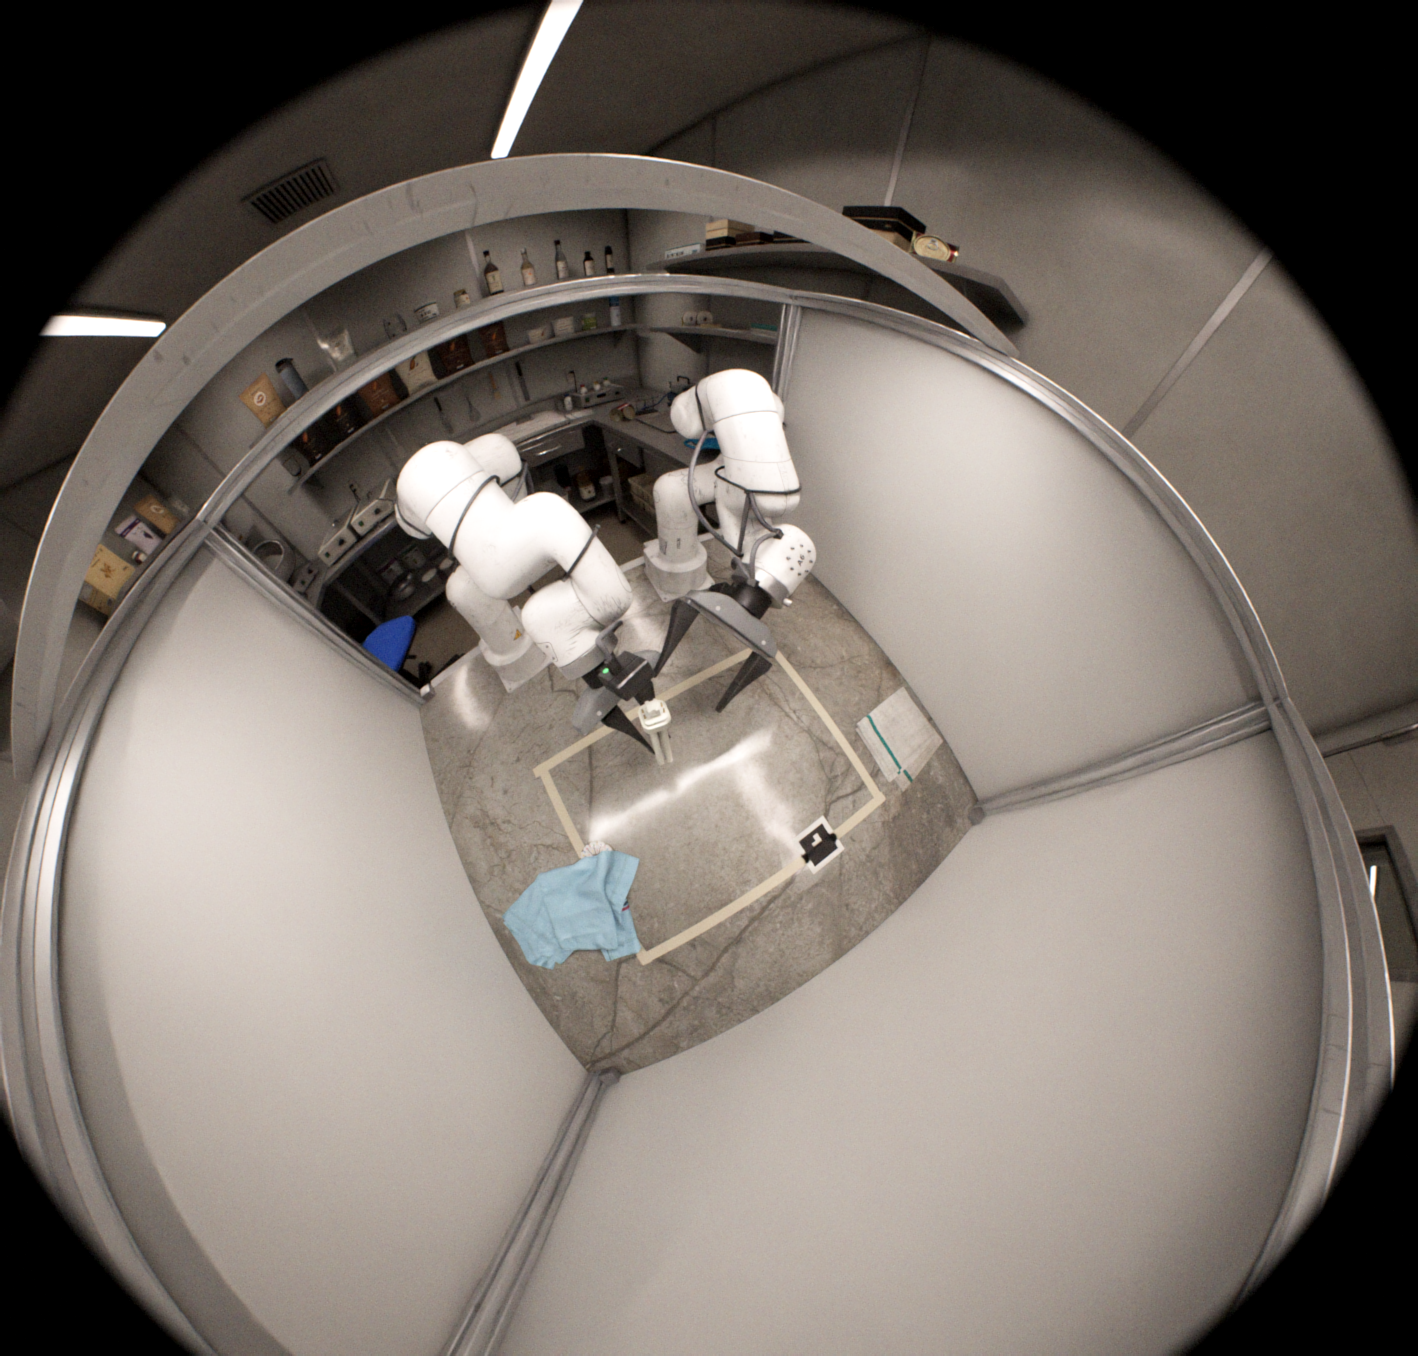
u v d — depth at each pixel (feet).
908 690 2.099
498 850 1.810
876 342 0.560
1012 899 0.919
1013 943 0.722
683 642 2.174
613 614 1.069
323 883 0.681
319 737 0.921
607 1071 1.387
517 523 0.734
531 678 2.115
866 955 1.474
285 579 2.406
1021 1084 0.263
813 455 1.513
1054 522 0.574
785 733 2.004
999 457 0.603
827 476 1.565
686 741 1.990
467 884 1.711
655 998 1.591
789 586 1.196
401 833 1.331
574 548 0.841
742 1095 0.905
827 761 1.957
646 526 5.507
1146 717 0.497
